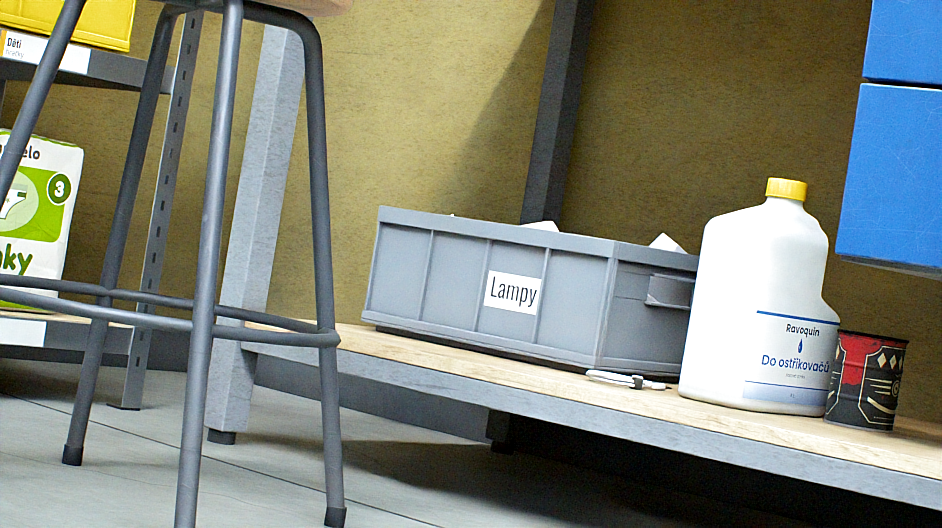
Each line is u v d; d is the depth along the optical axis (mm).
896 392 2108
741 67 2790
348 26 3332
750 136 2768
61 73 2859
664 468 2799
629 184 2902
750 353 2101
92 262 3212
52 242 2589
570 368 2320
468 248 2437
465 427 3056
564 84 2897
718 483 2735
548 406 2115
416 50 3219
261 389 3319
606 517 2358
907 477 1819
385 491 2271
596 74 2964
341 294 3275
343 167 3303
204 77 3351
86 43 2609
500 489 2470
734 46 2801
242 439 2549
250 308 2456
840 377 2110
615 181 2919
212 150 1694
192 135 3348
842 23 2684
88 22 2612
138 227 3280
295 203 3372
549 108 2909
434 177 3163
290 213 3378
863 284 2622
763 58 2766
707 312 2145
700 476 2757
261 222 2452
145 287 2656
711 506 2651
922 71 1855
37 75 1773
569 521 2268
